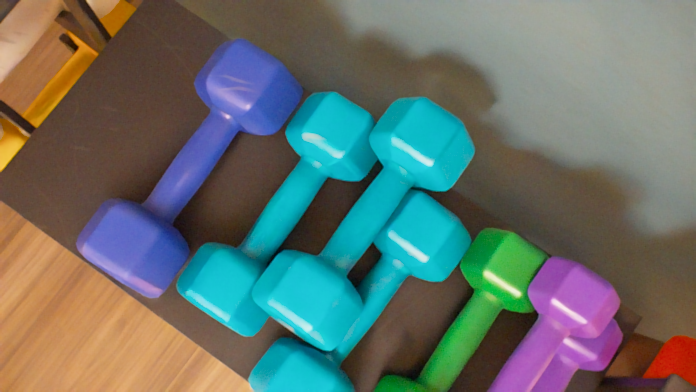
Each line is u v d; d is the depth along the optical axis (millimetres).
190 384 1046
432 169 566
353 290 558
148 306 631
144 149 654
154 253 578
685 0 420
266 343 625
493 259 579
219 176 650
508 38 573
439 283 633
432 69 706
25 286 1071
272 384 558
